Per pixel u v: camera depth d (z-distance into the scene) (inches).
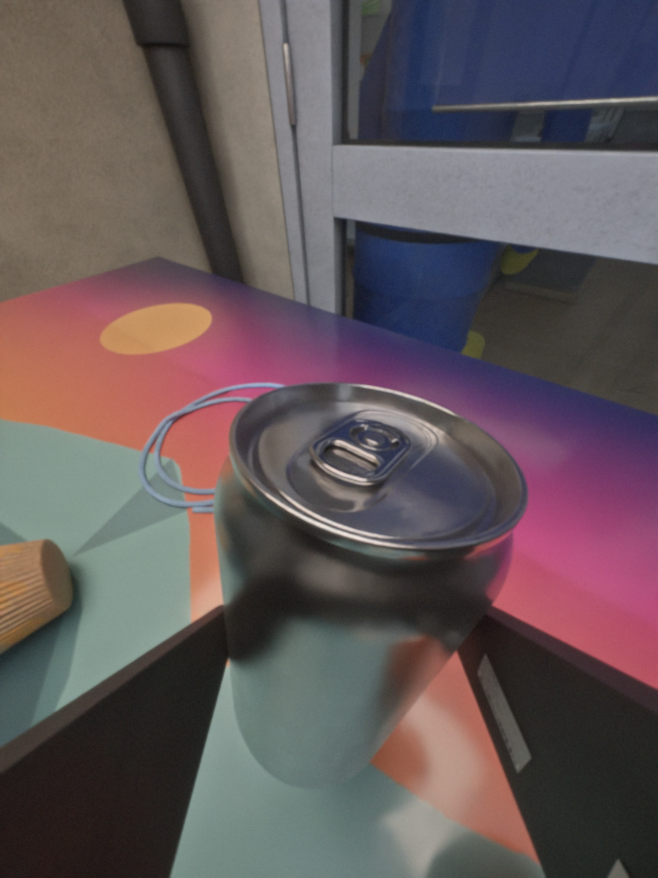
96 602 7.99
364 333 17.42
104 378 14.85
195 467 10.99
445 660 2.13
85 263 31.20
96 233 30.86
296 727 2.52
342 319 18.65
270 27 21.61
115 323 18.80
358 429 2.59
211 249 33.61
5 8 21.87
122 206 31.57
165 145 32.23
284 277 35.41
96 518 9.66
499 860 5.17
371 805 5.59
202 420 12.68
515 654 2.03
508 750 2.22
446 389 13.79
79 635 7.49
